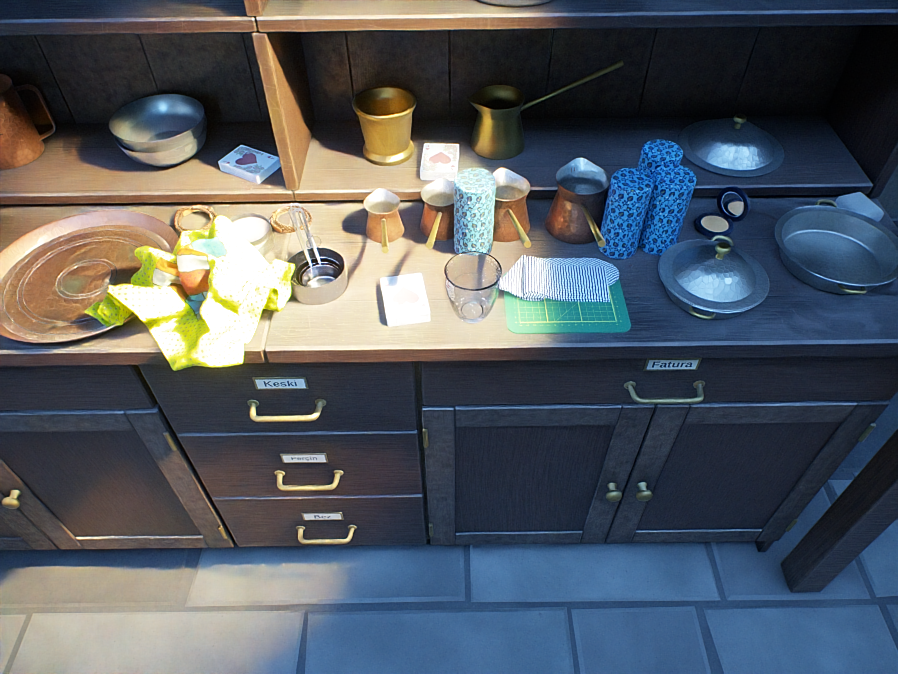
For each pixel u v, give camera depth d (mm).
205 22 941
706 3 956
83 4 971
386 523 1420
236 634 1477
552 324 981
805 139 1249
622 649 1450
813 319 988
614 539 1484
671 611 1503
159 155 1145
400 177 1179
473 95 1181
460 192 991
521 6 950
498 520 1423
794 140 1247
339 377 1050
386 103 1202
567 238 1098
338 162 1211
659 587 1537
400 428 1156
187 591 1545
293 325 988
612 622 1488
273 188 1161
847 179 1165
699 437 1193
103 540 1465
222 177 1184
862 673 1415
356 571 1568
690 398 1046
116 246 1103
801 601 1519
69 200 1164
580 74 1242
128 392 1074
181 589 1548
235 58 1213
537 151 1230
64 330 979
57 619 1502
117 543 1477
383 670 1425
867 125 1173
